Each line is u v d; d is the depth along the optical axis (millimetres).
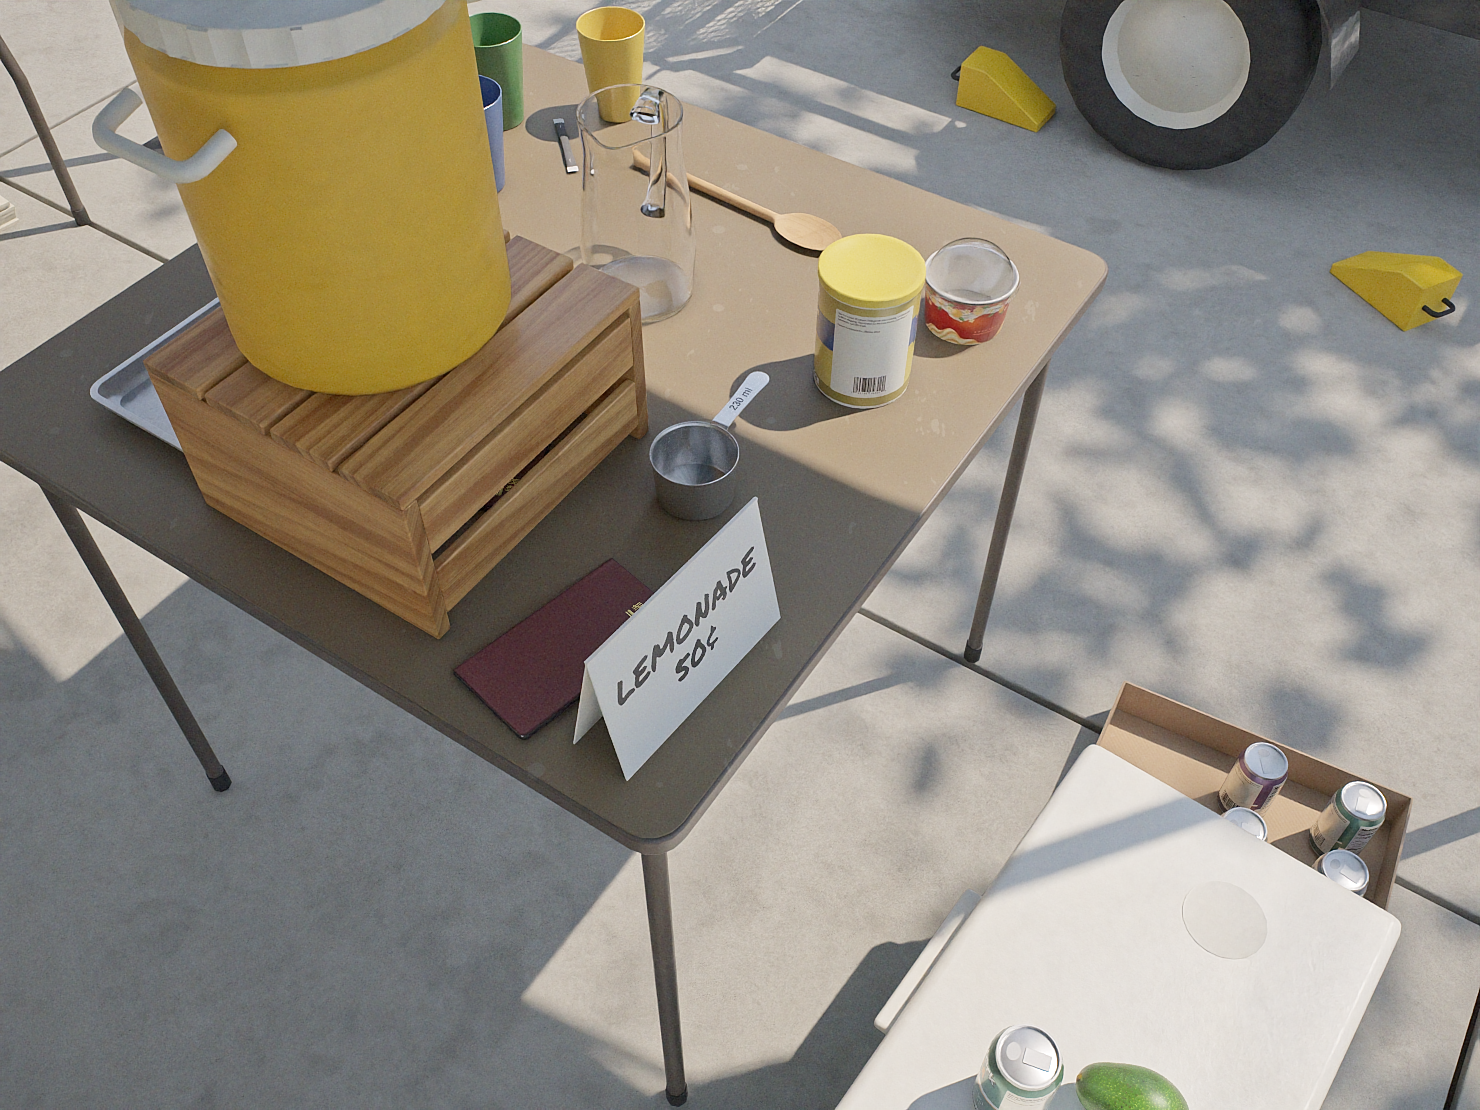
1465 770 1868
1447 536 2153
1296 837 1792
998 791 1839
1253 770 1718
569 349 1084
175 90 848
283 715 1908
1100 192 2763
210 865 1755
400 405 1043
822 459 1245
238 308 996
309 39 818
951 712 1923
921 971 1322
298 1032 1613
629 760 1012
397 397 1044
